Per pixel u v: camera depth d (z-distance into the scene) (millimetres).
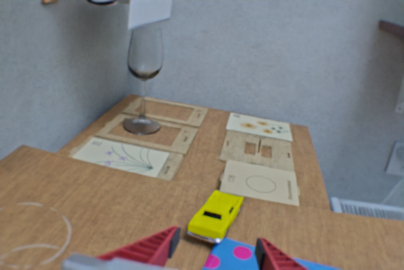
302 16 651
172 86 769
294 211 334
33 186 316
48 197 304
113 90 719
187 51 731
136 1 424
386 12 600
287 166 523
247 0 662
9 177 322
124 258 126
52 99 483
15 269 213
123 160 475
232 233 294
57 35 456
